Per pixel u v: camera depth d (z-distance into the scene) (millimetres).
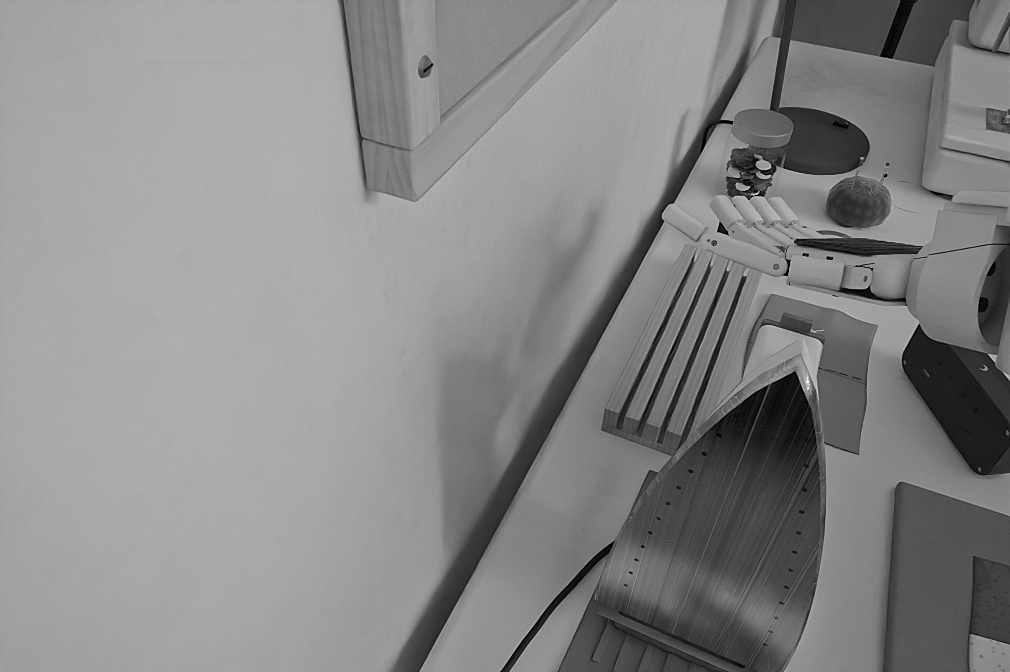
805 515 350
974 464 621
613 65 560
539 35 348
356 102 266
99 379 199
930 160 907
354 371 331
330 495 347
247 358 256
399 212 324
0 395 173
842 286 451
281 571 326
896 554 558
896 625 517
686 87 872
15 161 159
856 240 524
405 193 282
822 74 1182
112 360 201
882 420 667
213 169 214
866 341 737
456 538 567
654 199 909
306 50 235
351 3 240
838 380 698
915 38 1679
